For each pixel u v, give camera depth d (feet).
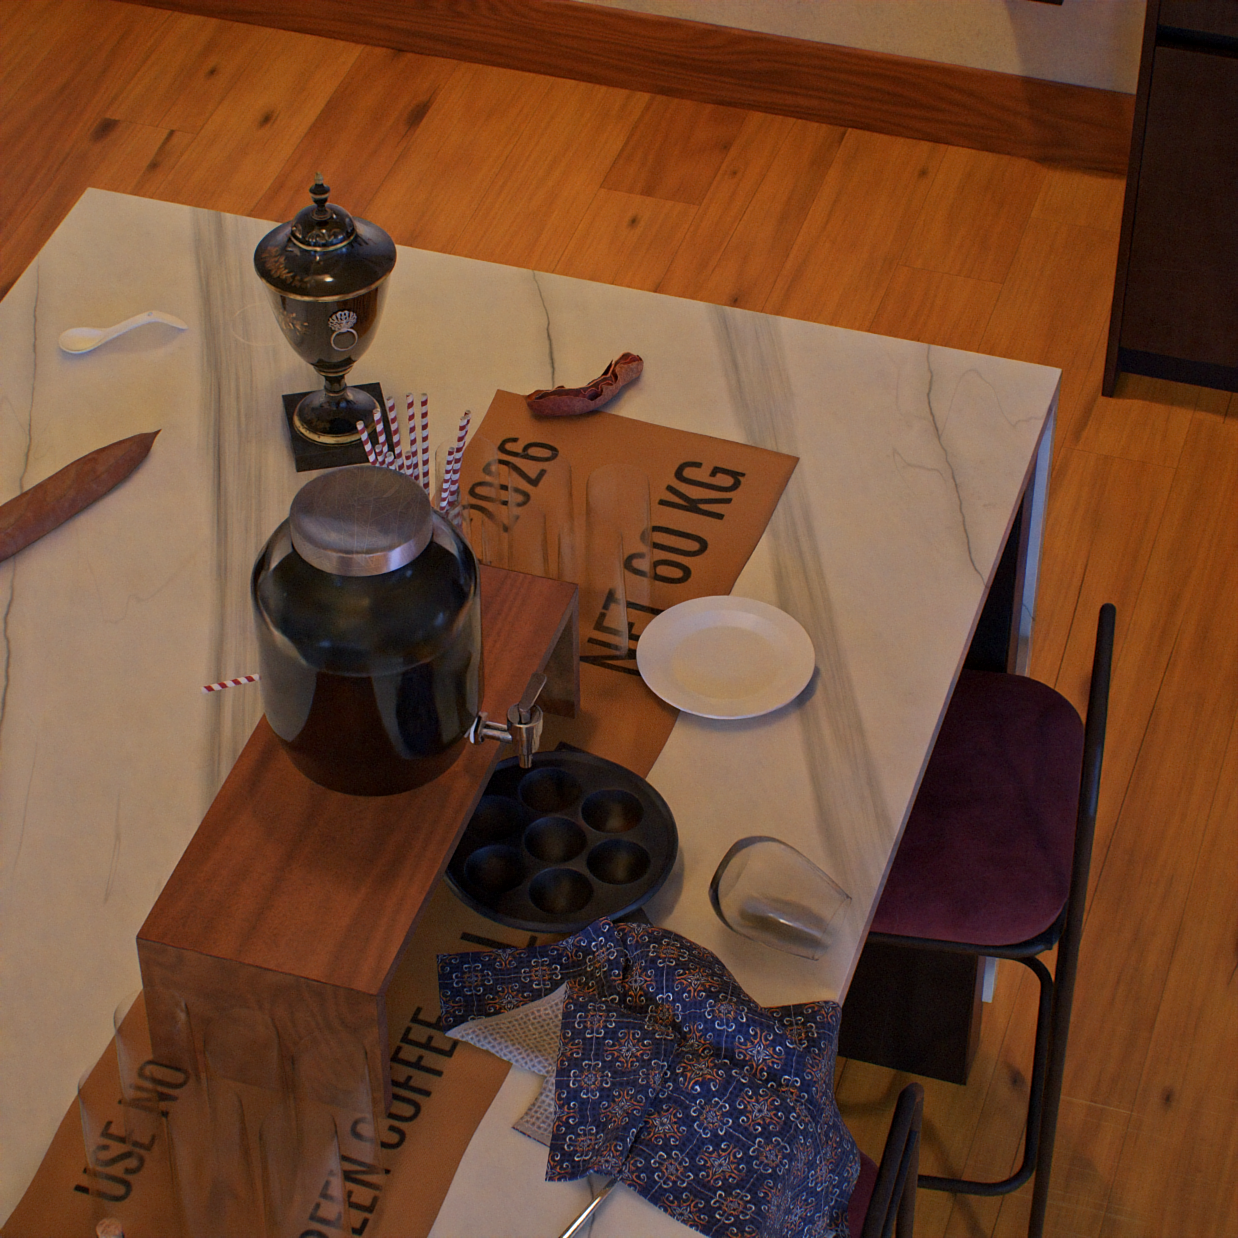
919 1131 10.138
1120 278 16.599
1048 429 11.645
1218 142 15.916
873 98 18.751
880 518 10.984
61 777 10.100
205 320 11.799
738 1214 8.852
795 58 18.737
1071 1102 13.659
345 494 8.957
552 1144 9.017
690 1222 8.837
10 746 10.200
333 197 18.449
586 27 19.036
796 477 11.143
